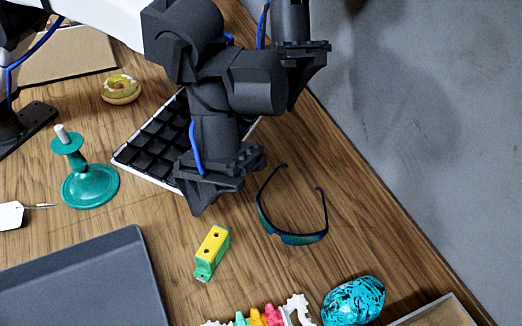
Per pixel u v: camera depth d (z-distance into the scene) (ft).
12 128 2.285
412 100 1.596
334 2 1.911
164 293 1.808
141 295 1.787
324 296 1.835
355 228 2.092
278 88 1.323
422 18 1.416
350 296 1.617
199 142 1.444
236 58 1.300
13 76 1.876
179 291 1.818
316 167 2.367
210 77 1.349
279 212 2.137
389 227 2.016
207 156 1.487
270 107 1.290
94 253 1.874
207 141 1.456
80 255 1.834
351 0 1.779
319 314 1.778
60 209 2.083
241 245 1.992
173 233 2.019
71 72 2.745
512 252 1.350
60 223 2.027
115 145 2.408
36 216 2.047
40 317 1.702
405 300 1.841
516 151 1.219
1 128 2.231
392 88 1.693
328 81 2.201
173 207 2.126
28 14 1.475
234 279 1.870
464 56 1.294
